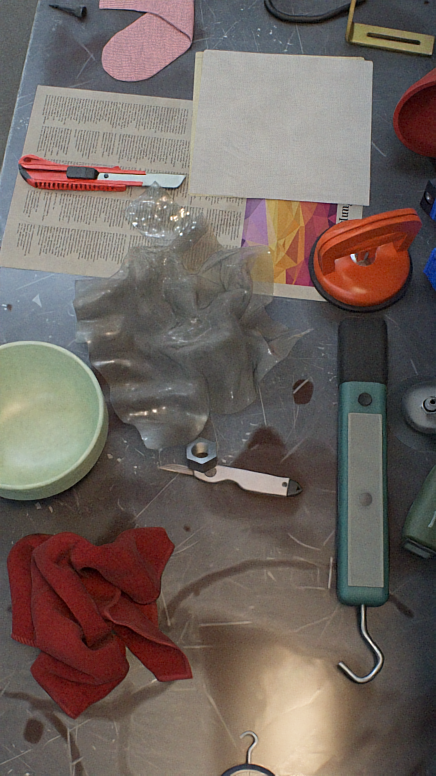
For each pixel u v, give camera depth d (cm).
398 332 104.8
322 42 118.9
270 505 97.6
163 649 91.6
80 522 96.9
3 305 105.6
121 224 109.3
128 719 90.2
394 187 111.4
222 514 97.3
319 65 117.3
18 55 226.7
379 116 115.0
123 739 89.5
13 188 111.0
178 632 93.0
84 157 112.5
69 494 97.9
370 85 116.3
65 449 98.2
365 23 120.1
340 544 93.7
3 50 227.2
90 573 91.8
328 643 92.8
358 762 88.9
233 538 96.4
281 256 108.0
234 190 110.8
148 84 116.4
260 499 97.9
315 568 95.4
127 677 91.5
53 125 114.1
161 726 90.0
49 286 106.5
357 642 92.9
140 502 97.7
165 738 89.6
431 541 92.6
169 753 89.1
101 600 90.6
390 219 98.8
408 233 102.0
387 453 99.8
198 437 100.3
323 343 104.2
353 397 98.6
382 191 111.2
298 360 103.5
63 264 107.4
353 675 90.0
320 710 90.5
